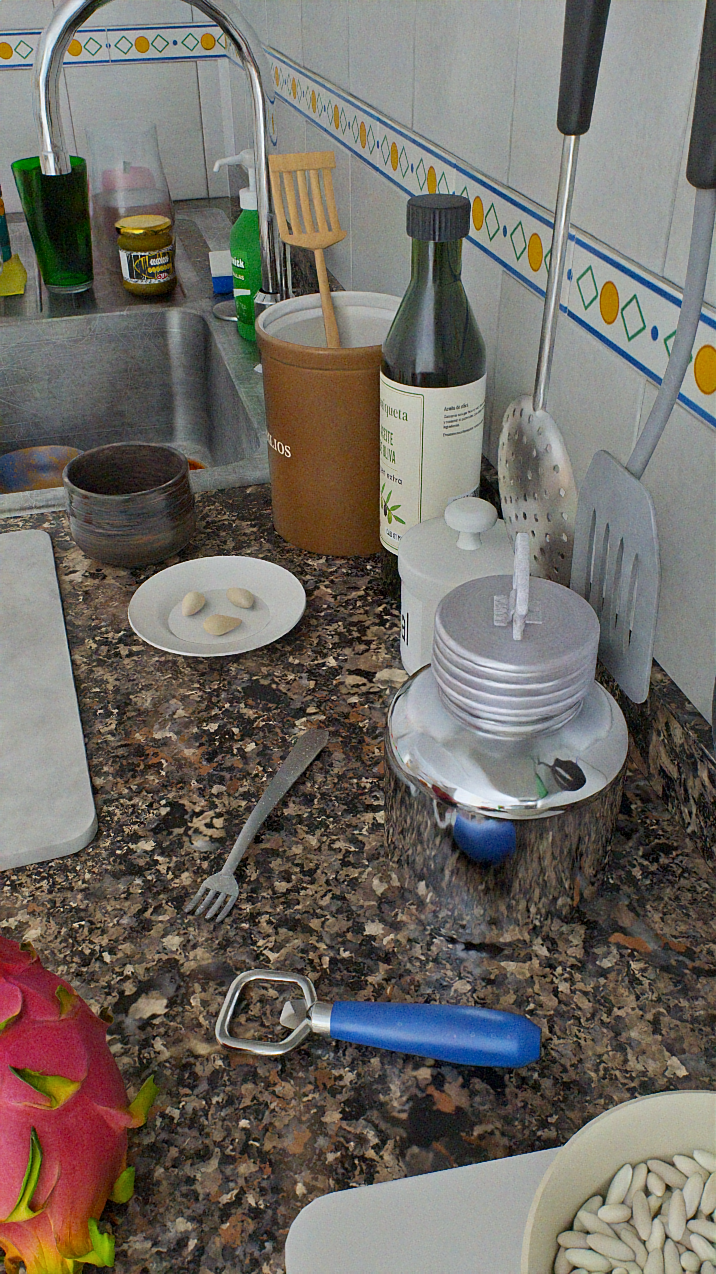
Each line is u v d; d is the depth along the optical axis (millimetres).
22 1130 350
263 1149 409
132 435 1310
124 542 725
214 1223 386
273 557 775
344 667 663
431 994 465
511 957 481
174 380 1287
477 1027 420
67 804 551
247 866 528
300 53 1129
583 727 448
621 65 503
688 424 496
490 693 423
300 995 466
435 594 595
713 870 517
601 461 434
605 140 529
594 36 410
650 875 520
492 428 749
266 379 728
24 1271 374
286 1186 397
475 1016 424
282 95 1245
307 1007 451
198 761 593
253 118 932
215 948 487
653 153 488
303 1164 404
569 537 502
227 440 1145
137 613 690
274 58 1255
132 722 622
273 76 1278
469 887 462
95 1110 365
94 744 606
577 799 435
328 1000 447
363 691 643
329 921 499
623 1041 445
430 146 778
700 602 512
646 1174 344
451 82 719
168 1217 388
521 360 678
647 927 494
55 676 642
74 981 473
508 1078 432
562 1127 414
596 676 614
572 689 427
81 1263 359
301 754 590
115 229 1260
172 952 486
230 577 732
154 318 1244
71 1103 359
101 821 555
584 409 601
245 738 608
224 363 1106
